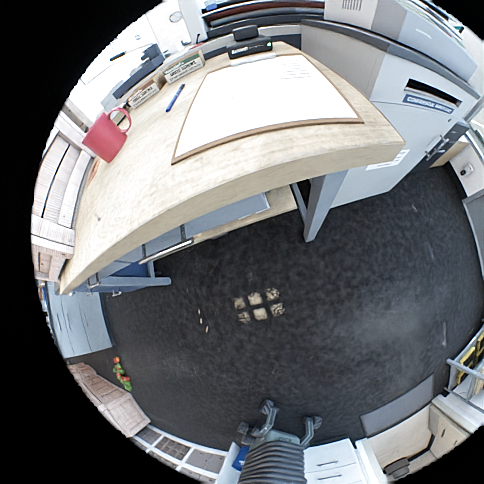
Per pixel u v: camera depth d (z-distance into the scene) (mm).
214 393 699
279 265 944
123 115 192
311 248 966
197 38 203
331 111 144
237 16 210
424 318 835
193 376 729
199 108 155
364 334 836
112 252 126
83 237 117
